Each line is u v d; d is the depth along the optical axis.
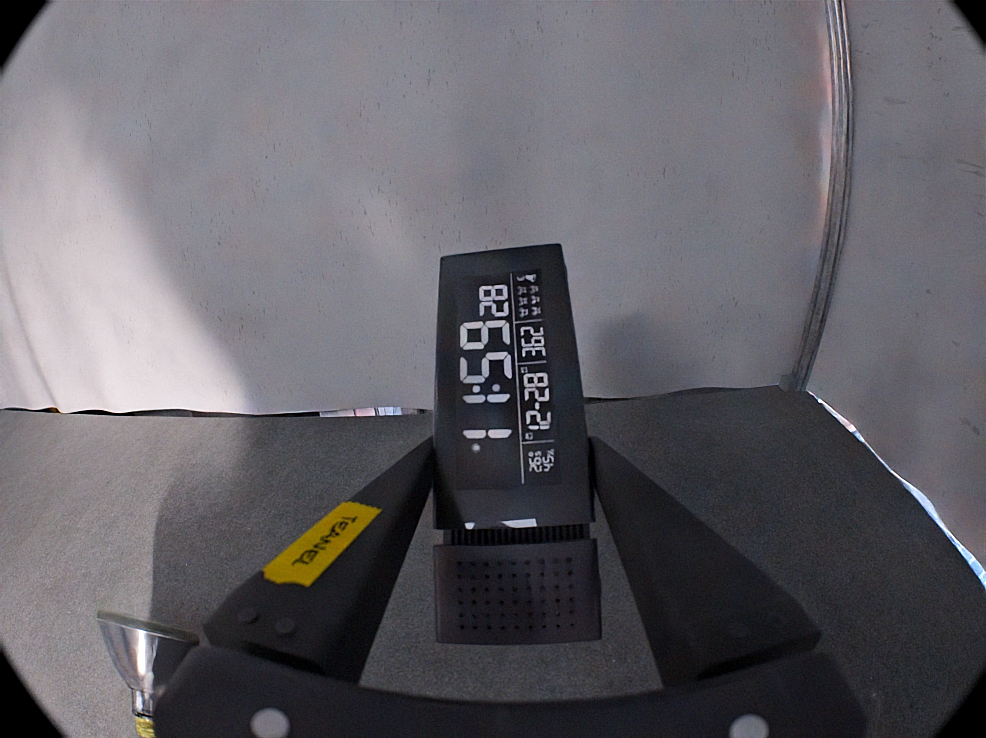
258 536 0.265
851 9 0.193
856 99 0.250
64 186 0.267
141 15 0.191
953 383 0.196
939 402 0.212
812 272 0.374
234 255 0.341
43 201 0.262
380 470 0.345
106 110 0.240
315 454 0.364
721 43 0.265
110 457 0.330
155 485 0.301
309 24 0.247
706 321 0.407
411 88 0.281
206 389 0.417
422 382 0.419
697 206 0.346
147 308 0.365
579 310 0.399
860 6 0.180
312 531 0.095
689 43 0.268
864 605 0.163
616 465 0.144
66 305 0.338
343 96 0.286
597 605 0.130
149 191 0.295
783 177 0.320
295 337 0.392
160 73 0.235
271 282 0.361
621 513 0.116
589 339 0.412
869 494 0.251
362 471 0.344
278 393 0.419
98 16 0.170
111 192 0.291
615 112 0.301
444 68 0.275
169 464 0.334
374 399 0.435
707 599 0.067
